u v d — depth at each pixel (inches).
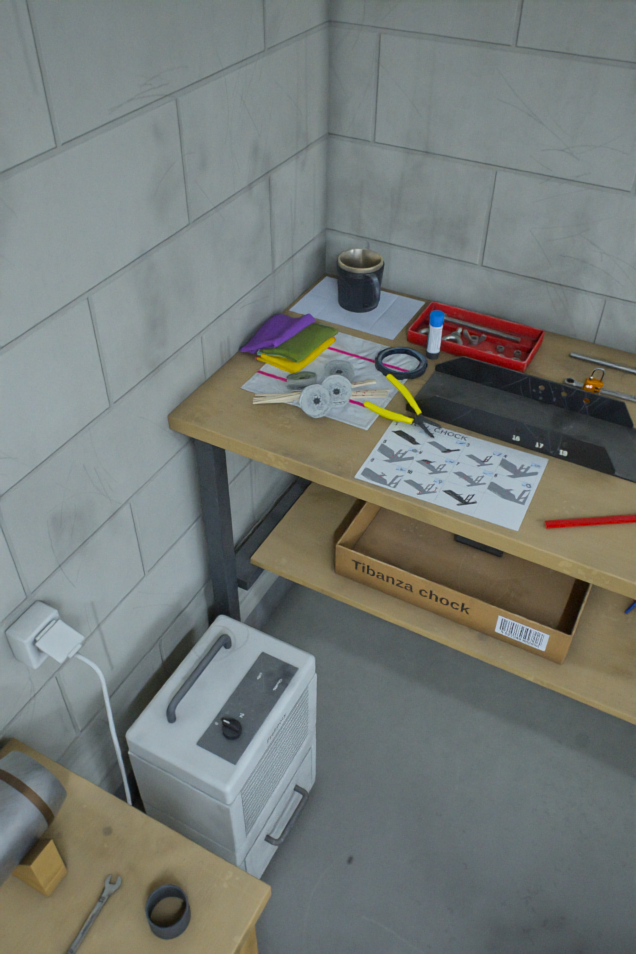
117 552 56.01
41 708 53.91
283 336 60.52
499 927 64.44
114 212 44.51
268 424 55.25
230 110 51.02
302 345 60.47
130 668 63.11
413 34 55.91
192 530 64.85
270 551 70.54
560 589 67.26
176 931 41.71
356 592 67.15
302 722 63.02
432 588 63.75
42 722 54.56
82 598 54.01
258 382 58.87
